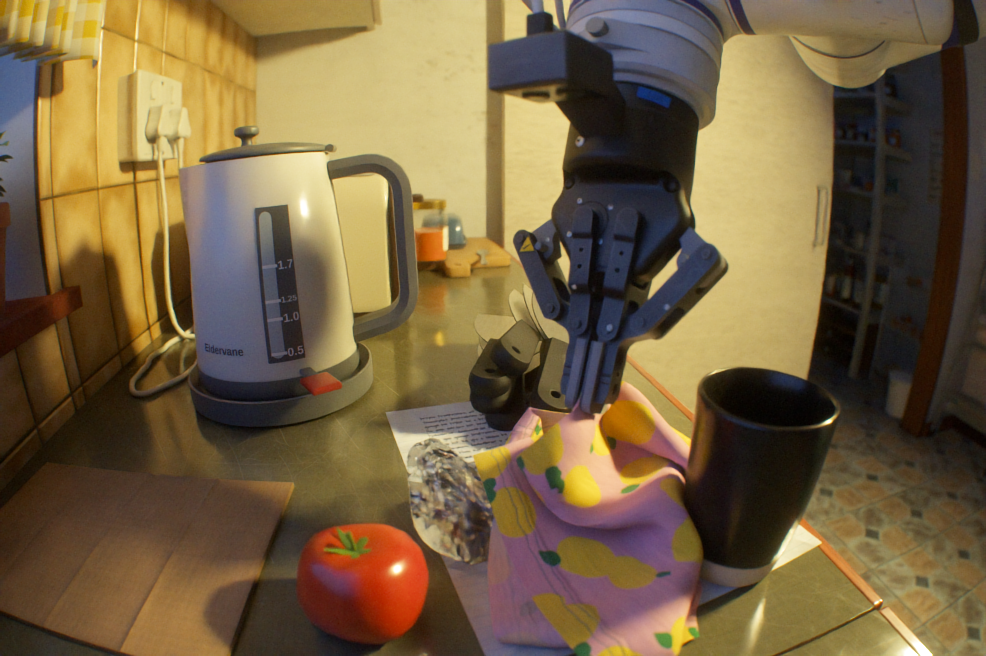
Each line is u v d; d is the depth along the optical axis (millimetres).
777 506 219
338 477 363
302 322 427
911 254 2455
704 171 1367
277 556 280
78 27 305
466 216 1360
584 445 280
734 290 1500
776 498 217
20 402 336
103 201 496
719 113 1318
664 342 1514
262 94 1168
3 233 320
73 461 347
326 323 446
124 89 494
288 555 282
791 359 1624
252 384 421
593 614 225
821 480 1806
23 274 383
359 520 318
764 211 1435
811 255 1511
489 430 432
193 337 641
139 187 591
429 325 696
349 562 216
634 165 256
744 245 1459
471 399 430
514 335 455
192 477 342
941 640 924
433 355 593
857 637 197
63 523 267
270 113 1188
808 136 1378
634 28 244
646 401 317
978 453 1786
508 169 1288
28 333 335
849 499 1660
